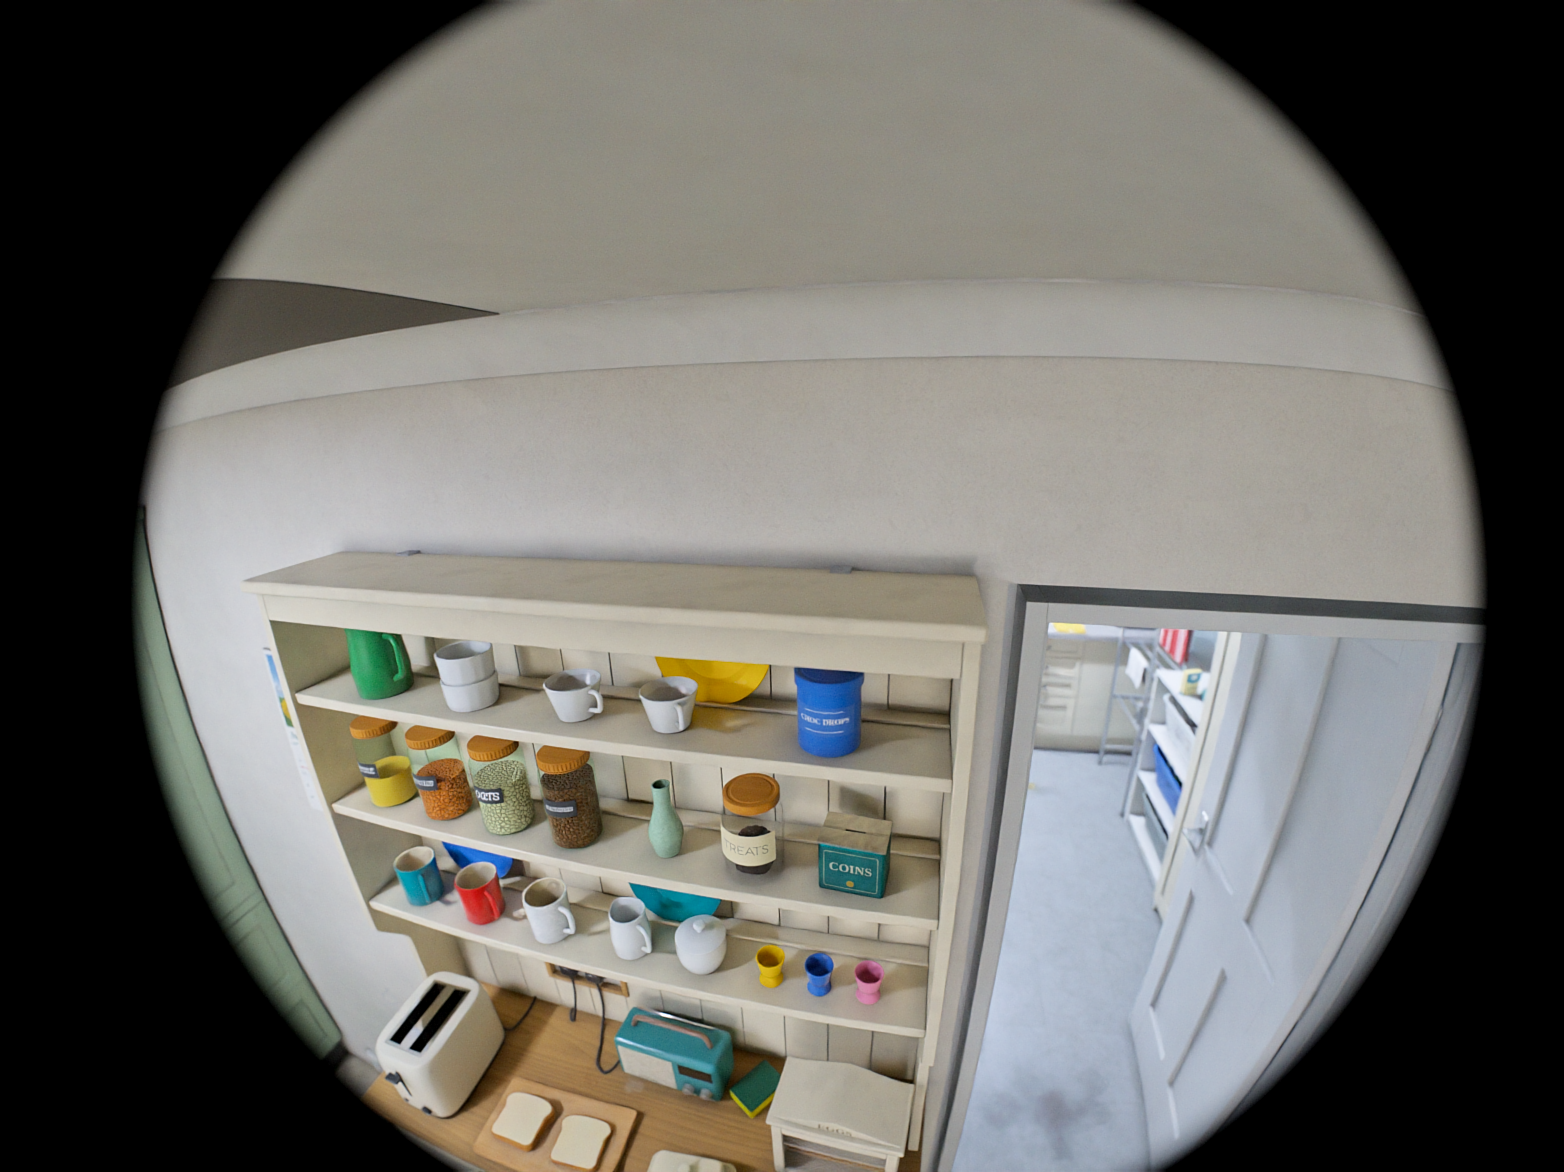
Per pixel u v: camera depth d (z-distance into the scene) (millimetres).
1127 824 3250
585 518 941
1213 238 447
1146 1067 1816
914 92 255
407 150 274
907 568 858
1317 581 742
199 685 1340
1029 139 300
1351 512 707
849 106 270
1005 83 242
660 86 245
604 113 266
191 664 1324
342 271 486
